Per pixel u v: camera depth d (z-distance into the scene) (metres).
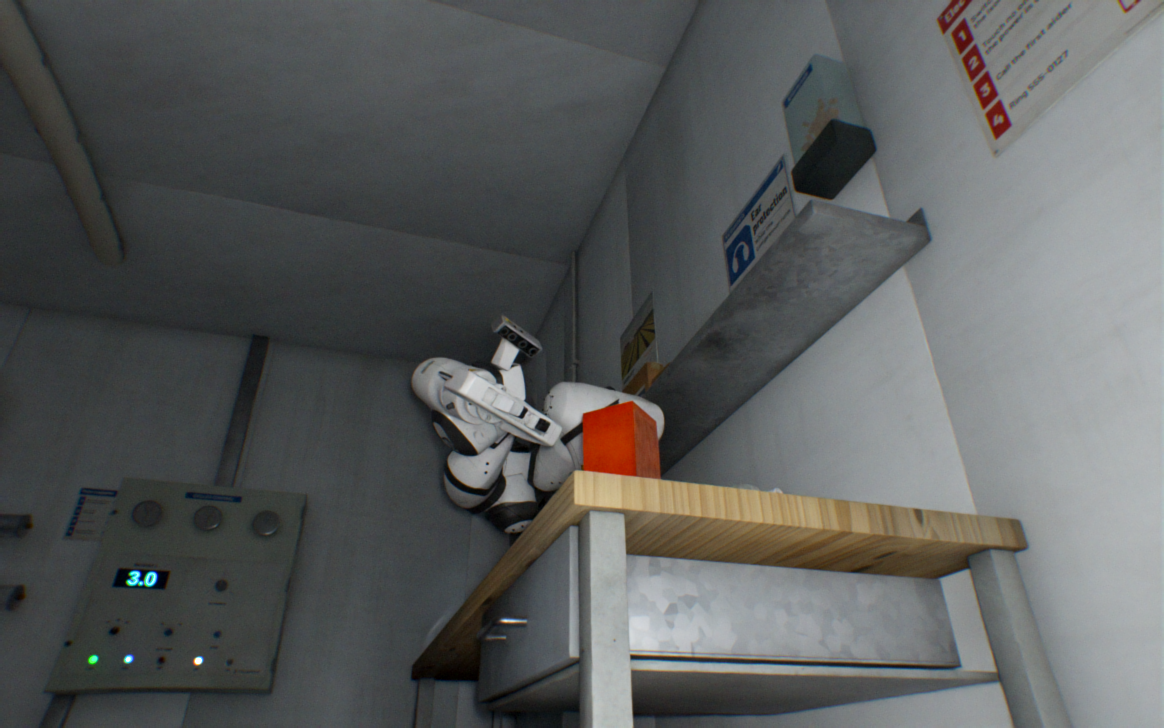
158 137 2.781
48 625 3.138
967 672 0.841
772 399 1.538
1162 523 0.766
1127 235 0.845
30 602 3.159
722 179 1.951
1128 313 0.830
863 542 0.863
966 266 1.074
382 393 4.134
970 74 1.117
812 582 0.847
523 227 3.253
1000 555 0.891
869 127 1.355
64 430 3.522
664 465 1.967
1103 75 0.911
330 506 3.741
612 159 2.904
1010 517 0.938
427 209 3.147
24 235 3.273
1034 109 0.992
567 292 3.474
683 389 1.579
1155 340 0.798
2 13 2.281
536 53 2.480
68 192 2.916
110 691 3.021
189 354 3.897
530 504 1.549
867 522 0.839
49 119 2.592
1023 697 0.819
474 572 3.805
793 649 0.798
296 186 3.020
